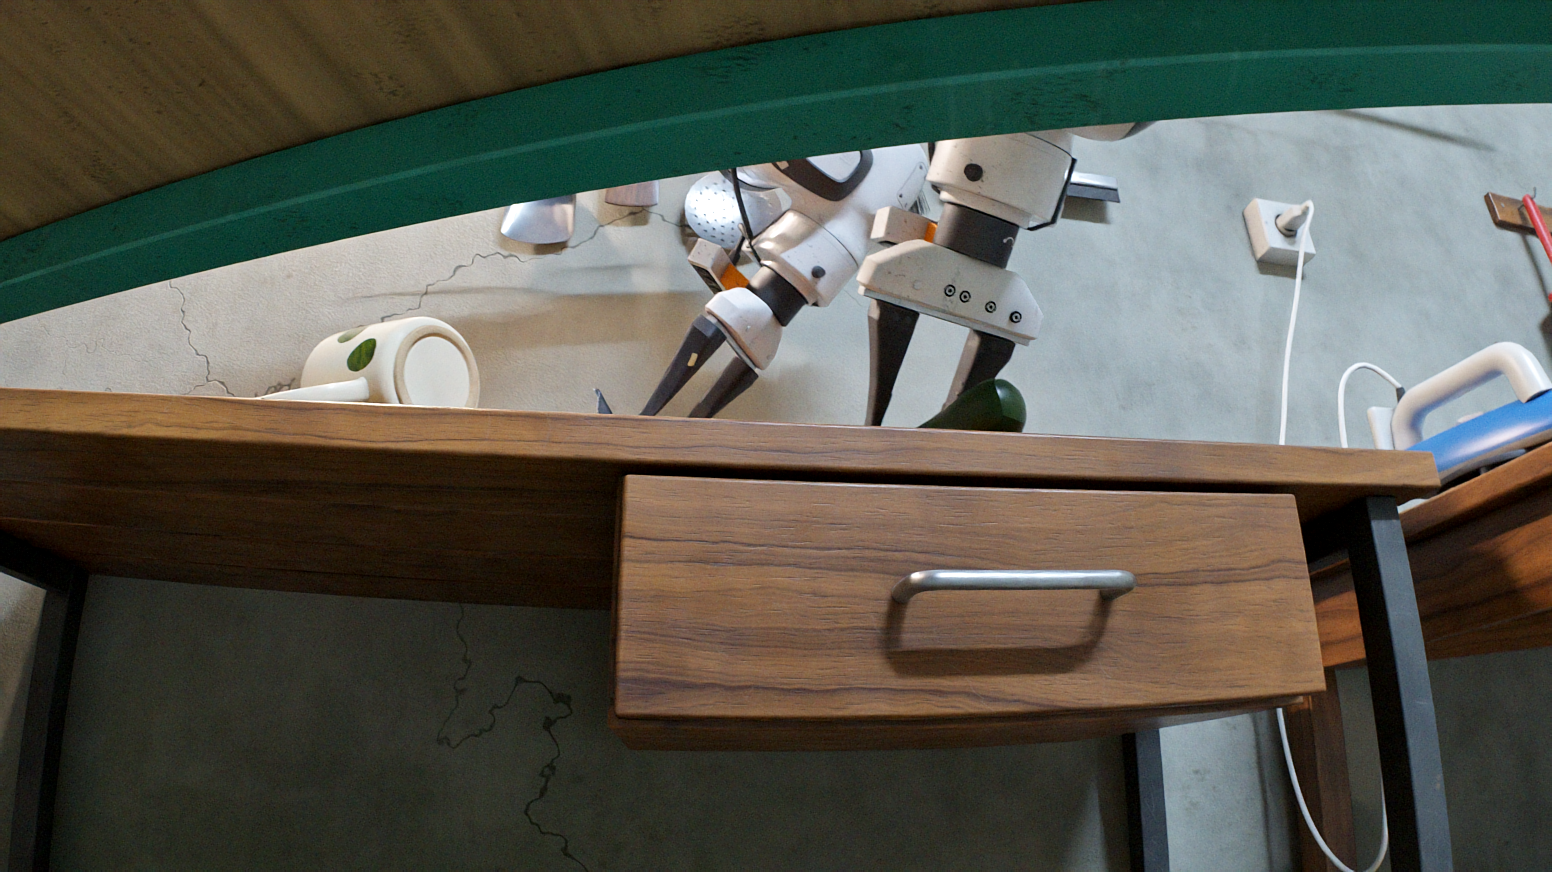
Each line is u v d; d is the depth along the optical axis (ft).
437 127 0.922
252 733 2.528
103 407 1.441
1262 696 1.551
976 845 2.729
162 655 2.564
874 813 2.729
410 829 2.506
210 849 2.369
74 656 2.441
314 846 2.434
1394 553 1.780
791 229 2.657
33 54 0.786
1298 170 4.122
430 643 2.732
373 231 1.000
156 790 2.402
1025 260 3.620
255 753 2.507
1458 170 4.399
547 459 1.543
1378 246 4.022
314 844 2.437
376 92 0.915
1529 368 2.163
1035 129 0.859
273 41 0.827
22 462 1.559
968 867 2.698
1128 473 1.686
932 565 1.560
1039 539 1.607
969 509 1.610
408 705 2.648
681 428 1.593
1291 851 2.836
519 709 2.699
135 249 0.997
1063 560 1.598
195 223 0.968
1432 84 0.754
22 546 2.196
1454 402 3.728
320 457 1.528
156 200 1.009
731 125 0.857
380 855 2.460
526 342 3.172
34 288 1.062
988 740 2.212
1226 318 3.675
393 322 1.735
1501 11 0.709
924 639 1.508
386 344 1.667
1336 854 2.635
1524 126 4.740
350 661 2.668
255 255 1.031
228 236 0.988
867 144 0.886
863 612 1.512
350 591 2.657
